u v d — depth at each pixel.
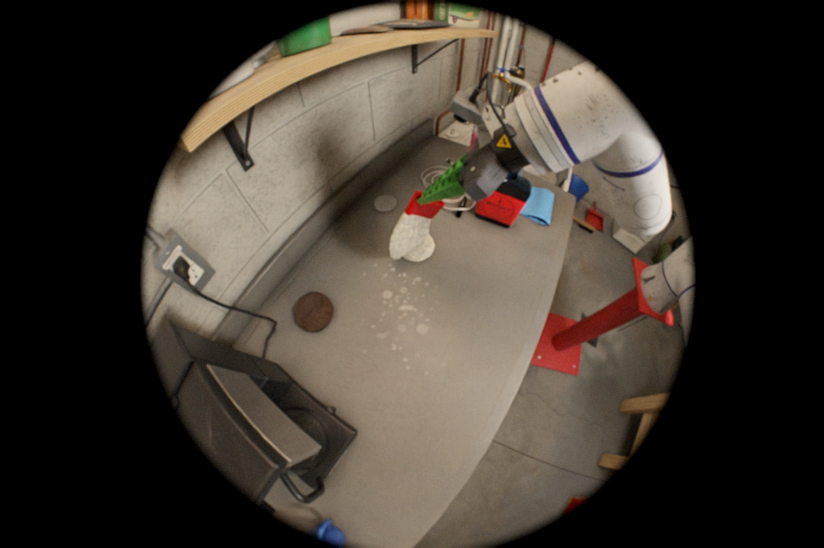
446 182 0.328
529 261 0.585
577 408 1.159
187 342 0.189
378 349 0.482
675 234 1.426
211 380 0.176
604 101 0.123
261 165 0.362
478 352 0.480
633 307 0.703
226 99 0.119
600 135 0.150
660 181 0.154
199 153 0.234
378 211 0.654
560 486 0.923
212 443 0.137
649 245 1.764
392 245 0.456
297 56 0.177
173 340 0.171
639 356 1.276
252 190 0.374
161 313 0.267
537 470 0.999
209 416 0.150
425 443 0.396
